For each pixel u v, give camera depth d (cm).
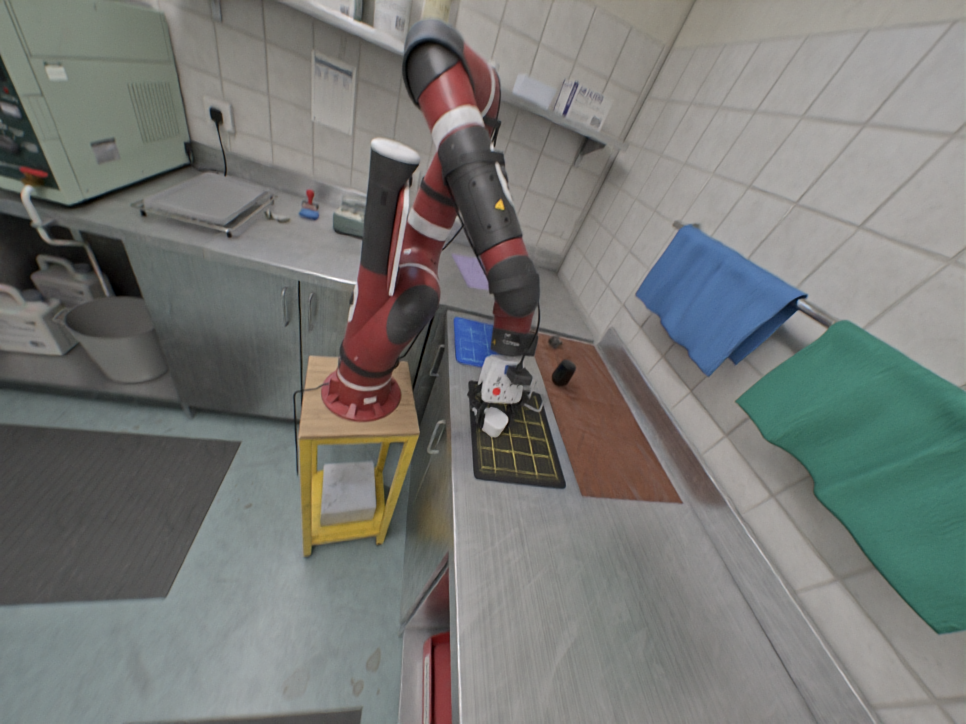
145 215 98.0
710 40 107.4
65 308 135.2
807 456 58.5
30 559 101.2
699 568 70.2
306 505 99.1
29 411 130.4
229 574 113.9
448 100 51.3
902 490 46.5
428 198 75.5
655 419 98.4
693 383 91.0
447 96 51.2
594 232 153.7
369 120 131.0
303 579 119.5
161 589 105.6
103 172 95.2
